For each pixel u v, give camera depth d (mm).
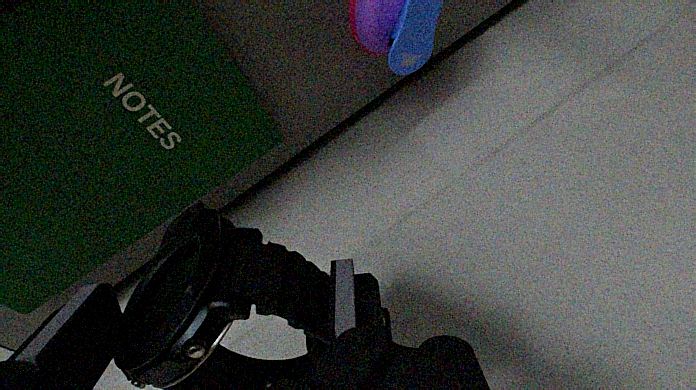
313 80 325
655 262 227
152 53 255
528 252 255
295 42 303
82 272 314
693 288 215
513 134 307
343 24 311
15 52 225
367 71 342
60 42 231
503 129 310
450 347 101
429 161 320
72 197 281
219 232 142
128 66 253
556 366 218
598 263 238
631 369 206
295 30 298
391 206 309
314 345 156
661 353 205
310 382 97
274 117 328
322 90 333
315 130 351
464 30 361
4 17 215
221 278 131
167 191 309
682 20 307
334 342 108
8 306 303
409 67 306
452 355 99
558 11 356
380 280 280
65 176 271
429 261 275
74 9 226
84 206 288
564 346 221
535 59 336
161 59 259
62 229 290
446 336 106
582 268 239
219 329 128
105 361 142
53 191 273
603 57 314
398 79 359
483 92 336
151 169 294
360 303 130
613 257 236
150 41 251
